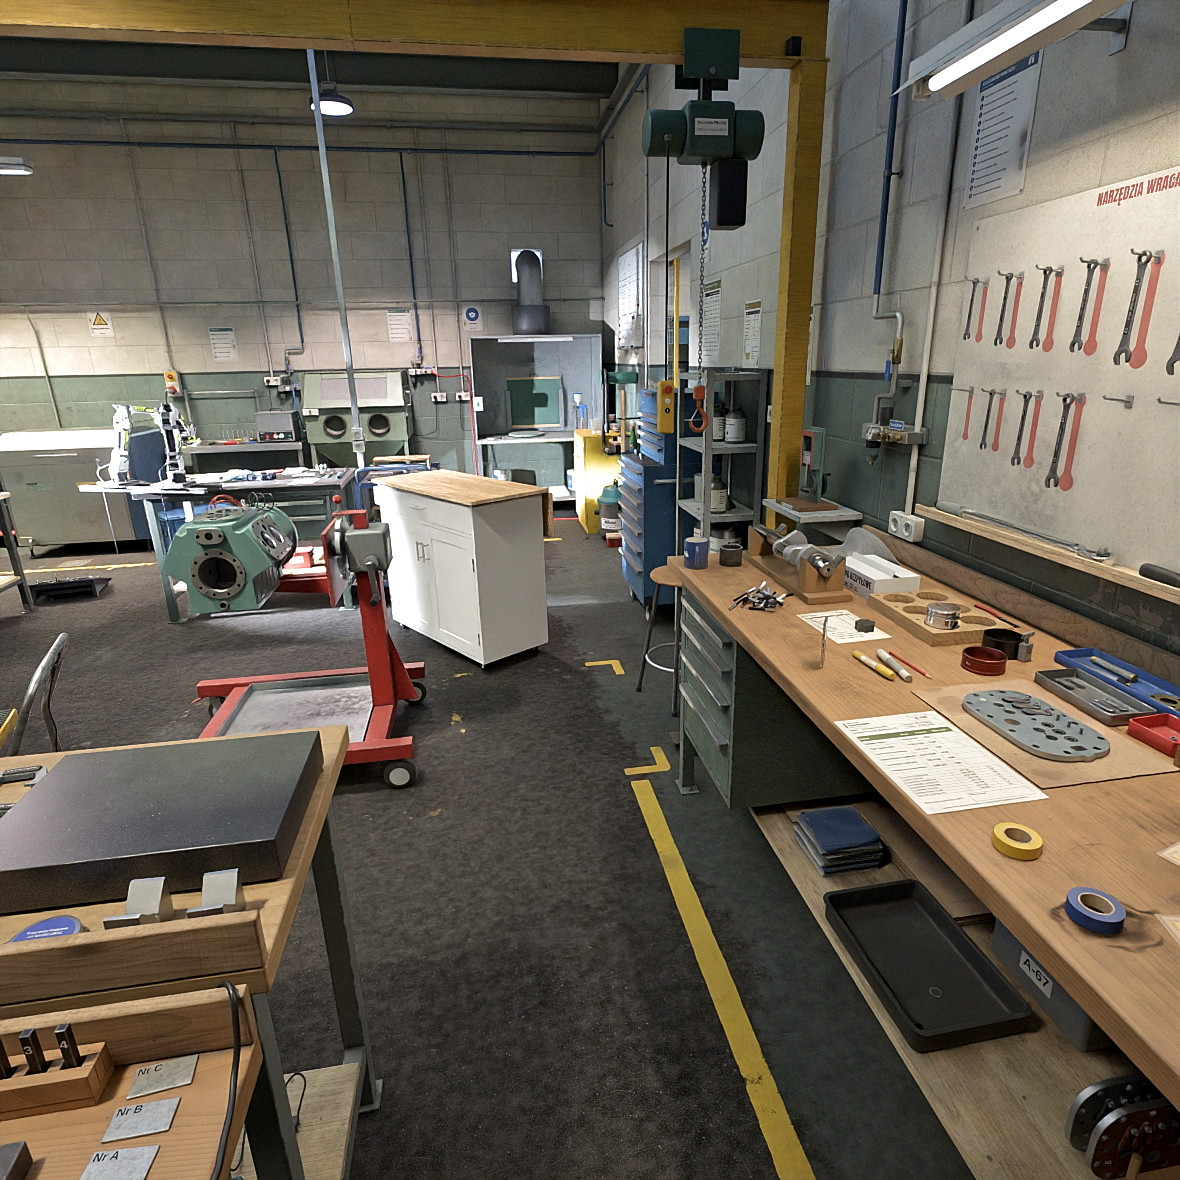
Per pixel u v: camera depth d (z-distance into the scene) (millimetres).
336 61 5696
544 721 3257
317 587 2923
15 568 4797
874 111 2402
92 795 1068
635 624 4404
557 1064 1680
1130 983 799
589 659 3911
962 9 1931
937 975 1651
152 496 4312
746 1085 1623
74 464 6040
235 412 7164
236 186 6594
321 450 6862
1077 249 1627
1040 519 1790
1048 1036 1505
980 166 1930
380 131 6651
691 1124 1543
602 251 7276
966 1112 1359
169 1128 708
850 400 2686
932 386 2201
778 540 2240
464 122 6741
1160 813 1086
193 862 952
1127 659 1562
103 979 814
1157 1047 726
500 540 3616
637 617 4520
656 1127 1539
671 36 2477
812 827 2028
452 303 7193
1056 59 1668
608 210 6835
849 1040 1723
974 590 2036
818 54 2570
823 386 2886
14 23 2148
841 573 2038
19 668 3958
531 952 1997
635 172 5691
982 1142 1308
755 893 2196
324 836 1374
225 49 5556
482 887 2245
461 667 3845
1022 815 1088
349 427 6808
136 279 6683
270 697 3213
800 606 1998
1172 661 1460
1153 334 1461
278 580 2869
